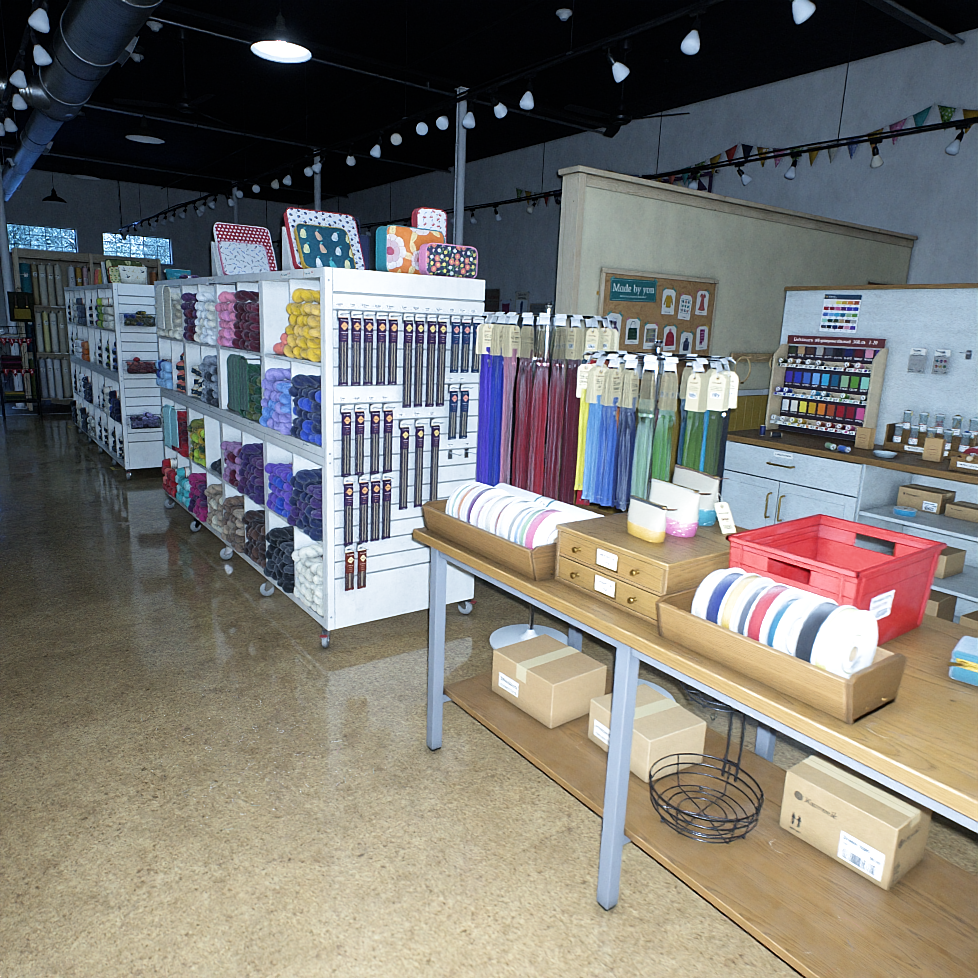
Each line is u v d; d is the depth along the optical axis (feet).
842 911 5.316
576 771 6.841
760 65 25.515
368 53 25.879
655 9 21.388
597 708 7.234
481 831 7.066
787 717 4.442
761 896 5.423
